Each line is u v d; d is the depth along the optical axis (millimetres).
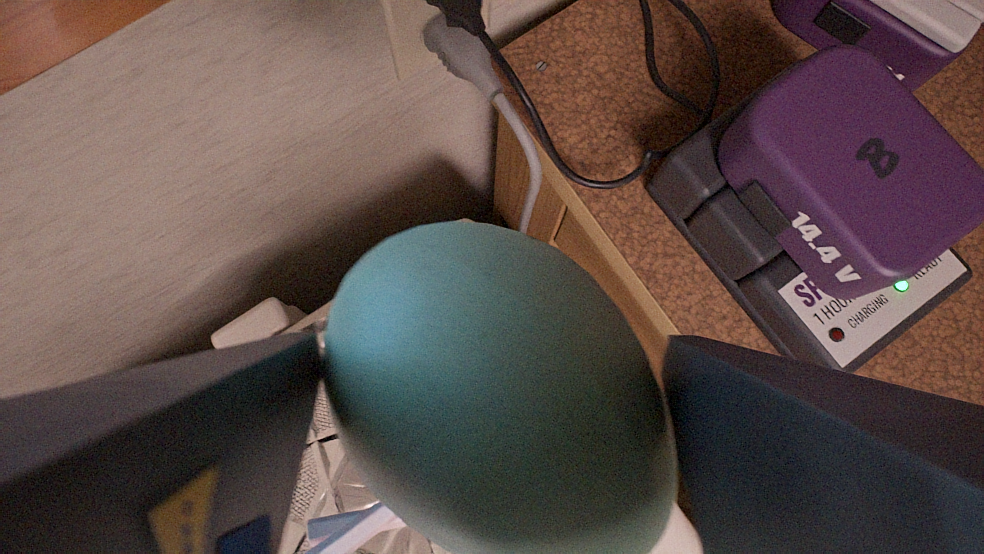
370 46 410
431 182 668
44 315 452
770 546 86
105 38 290
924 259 318
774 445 85
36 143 318
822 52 339
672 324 433
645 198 444
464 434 114
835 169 325
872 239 319
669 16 469
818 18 436
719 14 470
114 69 308
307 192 526
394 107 493
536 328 117
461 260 123
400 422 116
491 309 117
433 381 114
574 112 455
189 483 79
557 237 601
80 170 352
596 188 421
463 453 114
